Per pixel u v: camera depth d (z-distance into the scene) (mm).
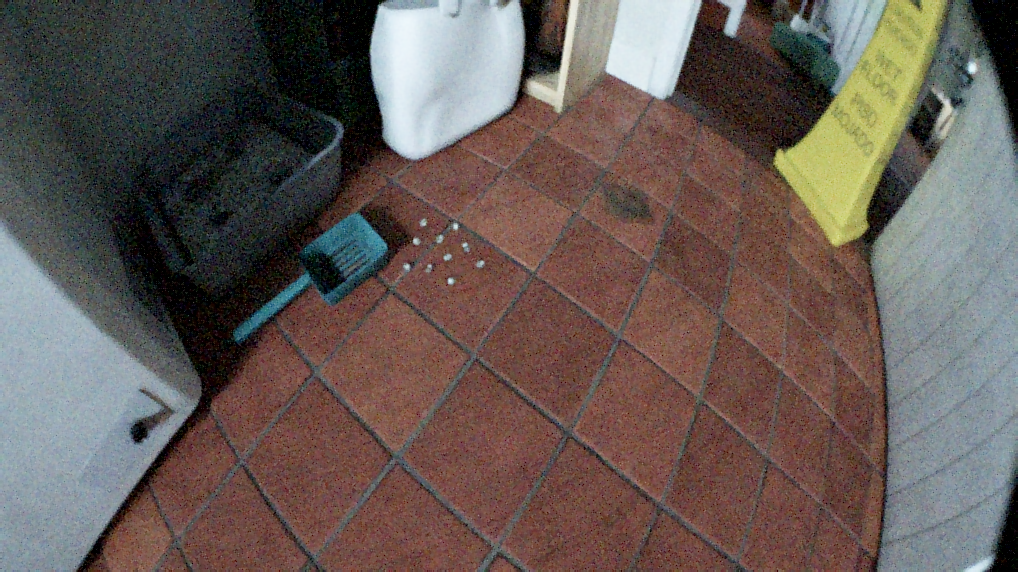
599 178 660
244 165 650
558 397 453
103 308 248
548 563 355
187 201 612
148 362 314
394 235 589
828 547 293
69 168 298
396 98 558
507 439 429
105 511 304
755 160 733
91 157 493
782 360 458
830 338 467
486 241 582
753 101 929
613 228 592
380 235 590
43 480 210
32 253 161
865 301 508
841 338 464
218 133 717
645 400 443
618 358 475
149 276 494
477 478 407
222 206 562
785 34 1285
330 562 359
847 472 341
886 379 394
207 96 678
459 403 453
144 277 451
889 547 227
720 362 463
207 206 597
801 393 423
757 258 562
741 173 695
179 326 514
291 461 417
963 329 177
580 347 486
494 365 477
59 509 234
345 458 421
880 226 649
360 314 518
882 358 430
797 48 1213
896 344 385
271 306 487
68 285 203
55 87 352
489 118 708
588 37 680
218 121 703
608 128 746
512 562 361
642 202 623
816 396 416
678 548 345
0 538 148
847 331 471
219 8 577
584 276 543
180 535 359
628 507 379
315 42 597
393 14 469
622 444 417
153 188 625
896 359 375
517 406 449
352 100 709
